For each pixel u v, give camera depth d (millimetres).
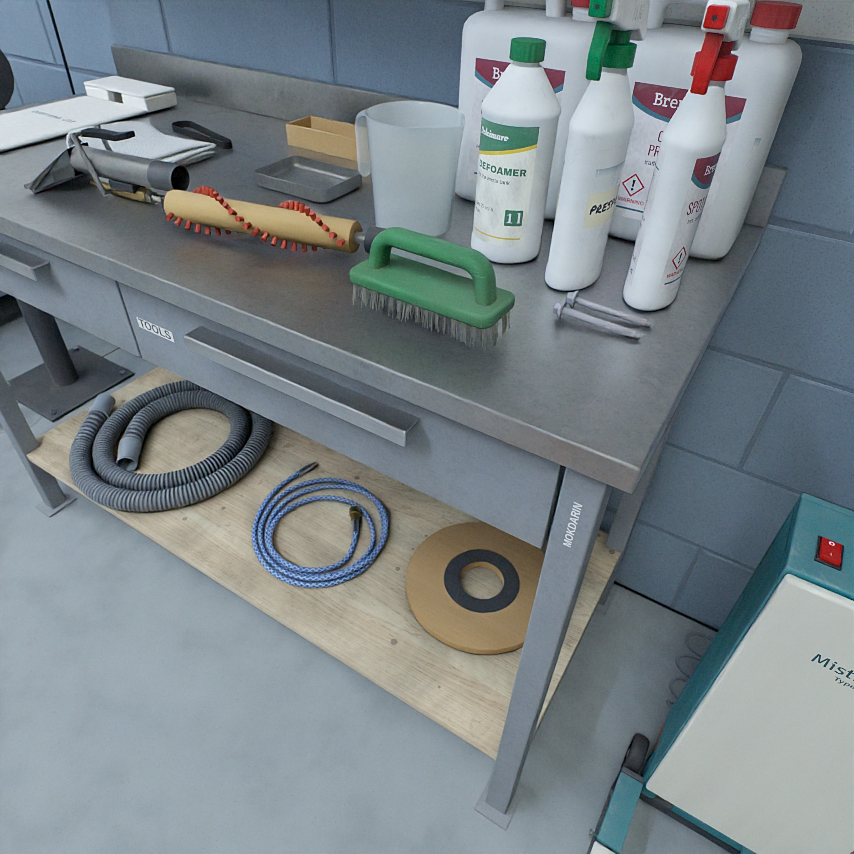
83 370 2060
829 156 815
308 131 1061
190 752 1164
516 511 637
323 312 660
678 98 698
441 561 1251
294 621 1161
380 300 649
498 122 662
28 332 2245
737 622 788
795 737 751
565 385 573
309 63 1158
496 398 555
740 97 667
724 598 1329
